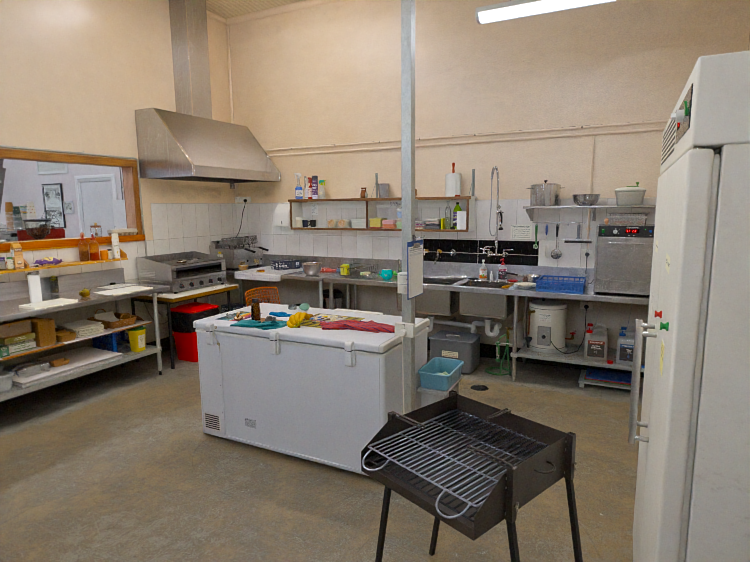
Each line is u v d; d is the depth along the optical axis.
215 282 5.788
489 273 5.333
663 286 1.454
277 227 6.563
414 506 2.799
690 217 1.062
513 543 1.561
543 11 3.587
